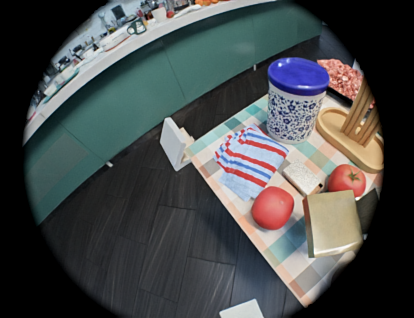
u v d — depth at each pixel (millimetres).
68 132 1032
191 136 1381
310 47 1899
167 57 1147
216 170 306
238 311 654
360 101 191
